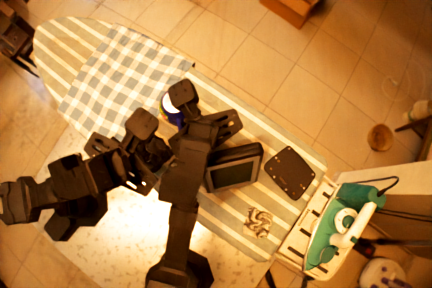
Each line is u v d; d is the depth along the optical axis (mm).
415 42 1808
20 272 1509
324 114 1696
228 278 844
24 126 1703
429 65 1769
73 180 342
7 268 1511
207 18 1832
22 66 1046
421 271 1302
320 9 1848
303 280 1434
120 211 887
